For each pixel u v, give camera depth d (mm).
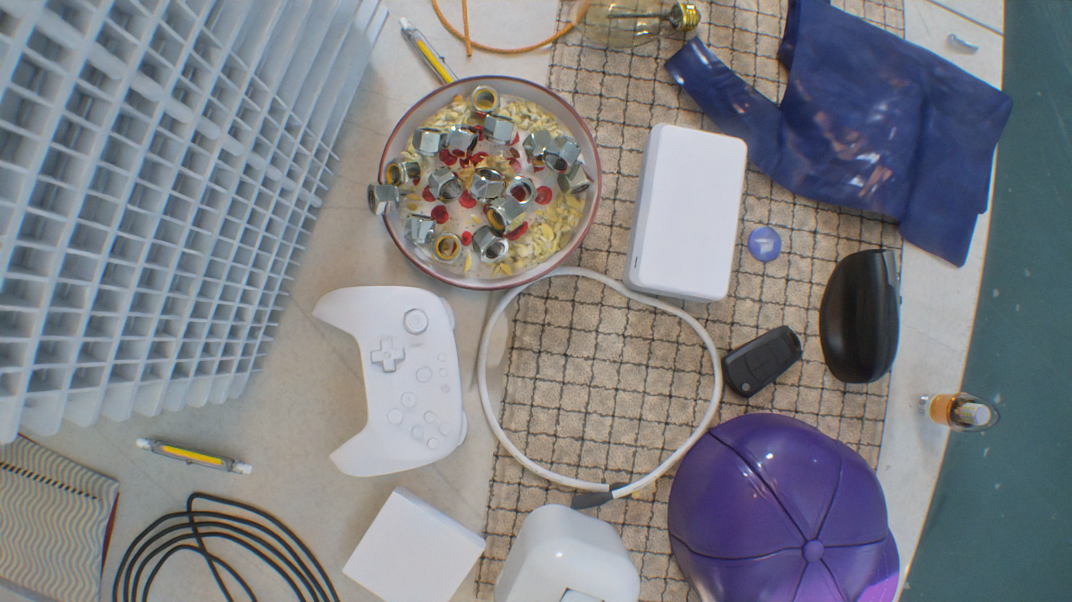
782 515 418
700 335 516
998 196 1258
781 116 527
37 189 228
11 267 217
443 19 535
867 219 525
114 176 265
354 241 529
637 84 532
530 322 520
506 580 459
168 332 357
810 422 515
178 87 296
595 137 529
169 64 262
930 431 518
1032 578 1207
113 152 265
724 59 533
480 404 521
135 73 241
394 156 500
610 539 460
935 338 523
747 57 533
